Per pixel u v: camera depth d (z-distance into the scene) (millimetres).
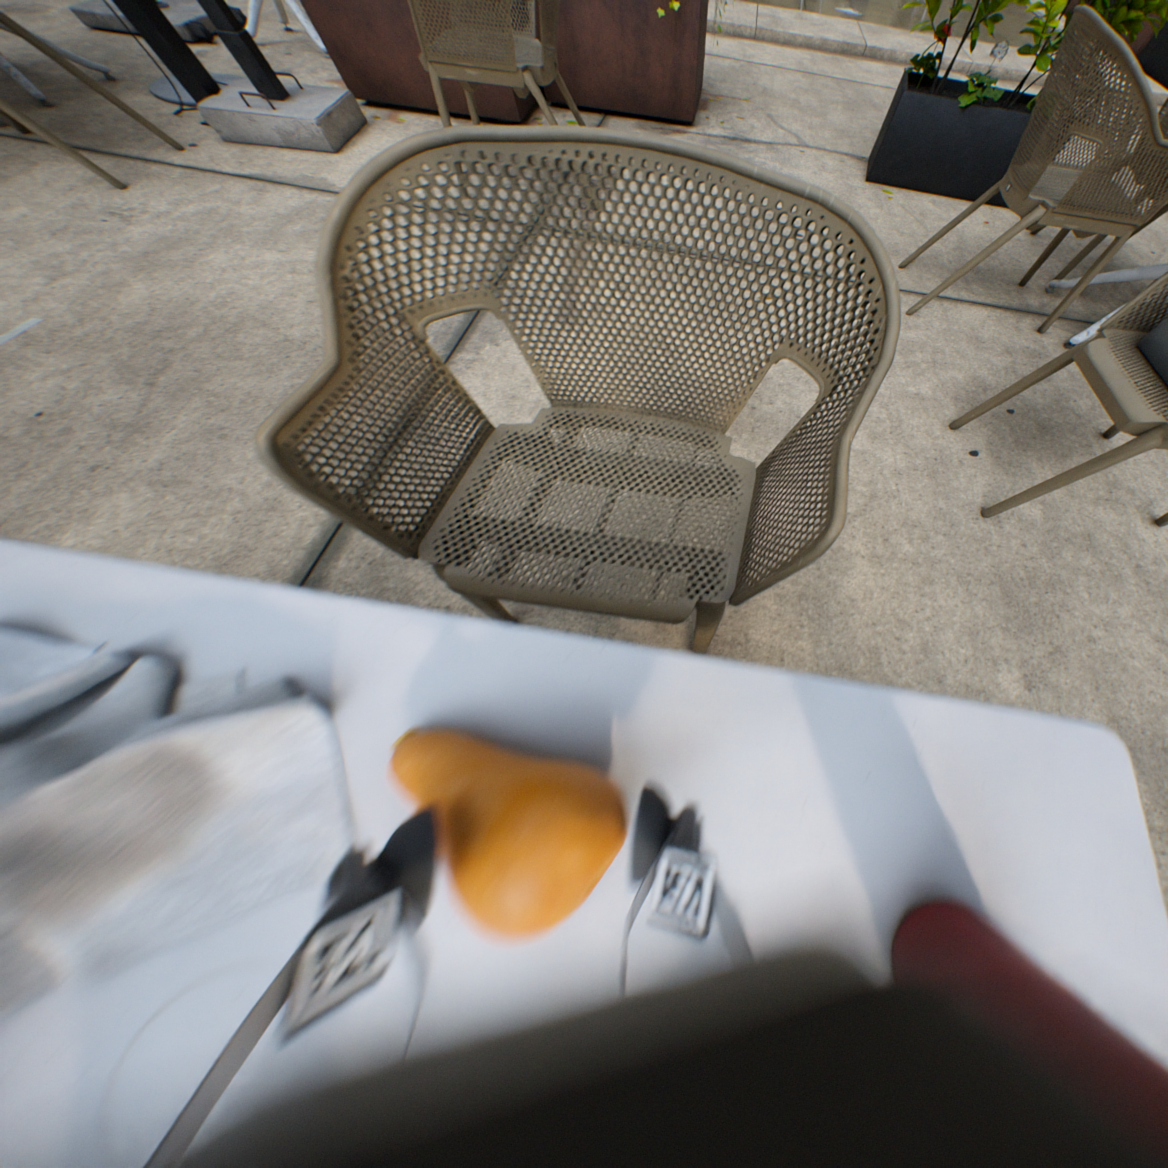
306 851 179
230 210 1570
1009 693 962
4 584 219
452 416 581
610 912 180
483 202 1774
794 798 207
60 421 1063
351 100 1919
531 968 169
